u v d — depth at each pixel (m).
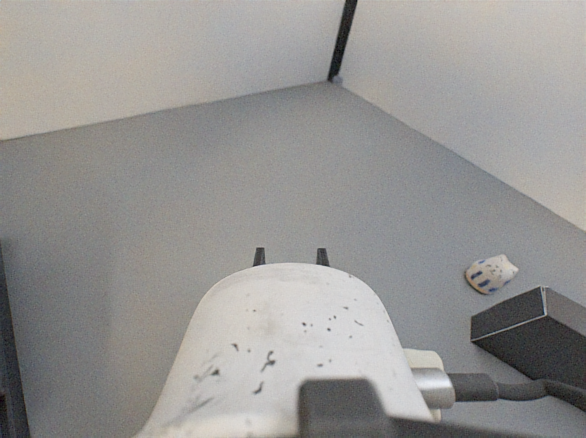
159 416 0.052
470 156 0.473
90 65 0.333
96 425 0.167
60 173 0.305
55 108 0.339
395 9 0.466
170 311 0.222
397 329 0.242
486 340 0.231
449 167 0.452
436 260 0.306
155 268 0.245
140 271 0.241
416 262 0.299
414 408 0.053
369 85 0.572
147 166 0.336
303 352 0.057
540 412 0.213
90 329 0.203
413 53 0.474
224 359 0.058
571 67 0.332
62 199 0.281
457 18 0.403
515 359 0.225
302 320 0.064
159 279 0.239
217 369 0.056
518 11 0.348
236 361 0.056
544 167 0.397
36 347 0.190
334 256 0.287
